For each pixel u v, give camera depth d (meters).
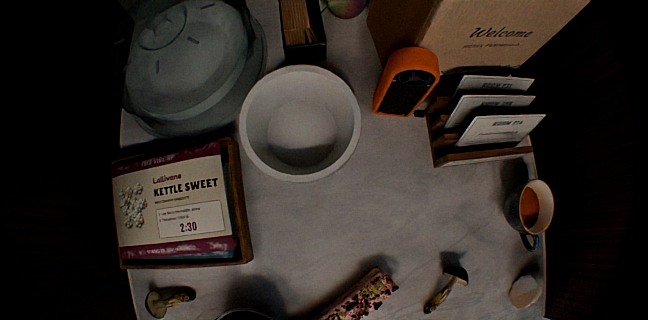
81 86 0.256
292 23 0.295
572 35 0.206
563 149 0.262
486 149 0.316
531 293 0.258
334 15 0.372
